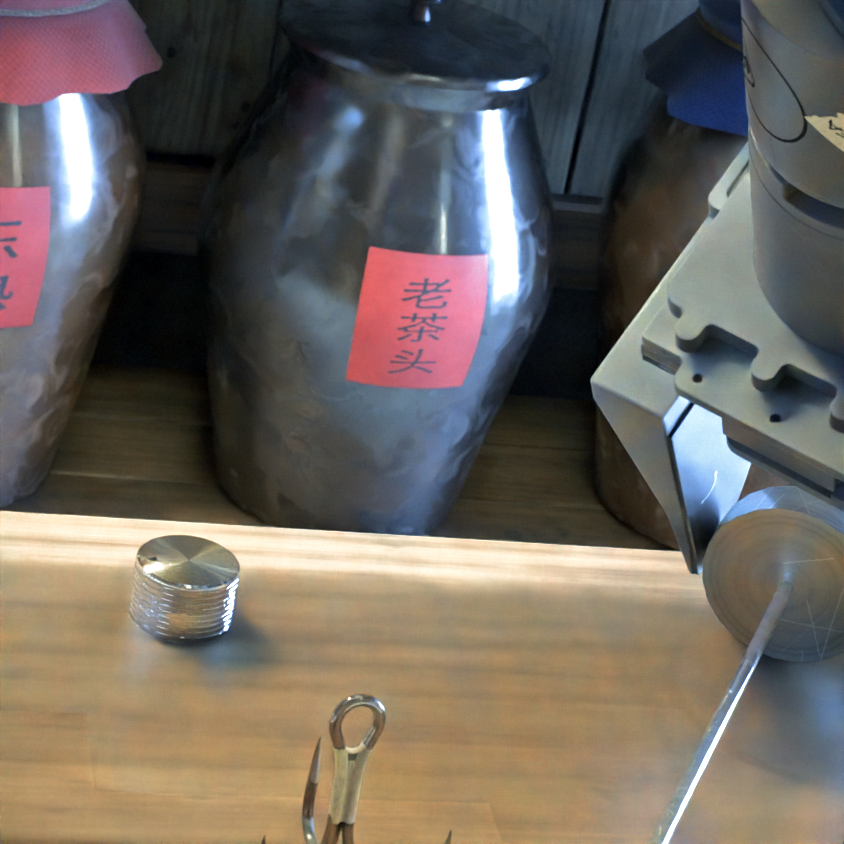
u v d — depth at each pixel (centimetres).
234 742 54.9
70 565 60.6
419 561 63.9
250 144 185.0
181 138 211.9
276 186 181.7
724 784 57.0
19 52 169.4
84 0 173.4
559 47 214.8
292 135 181.7
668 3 215.0
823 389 54.3
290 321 182.4
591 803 55.4
